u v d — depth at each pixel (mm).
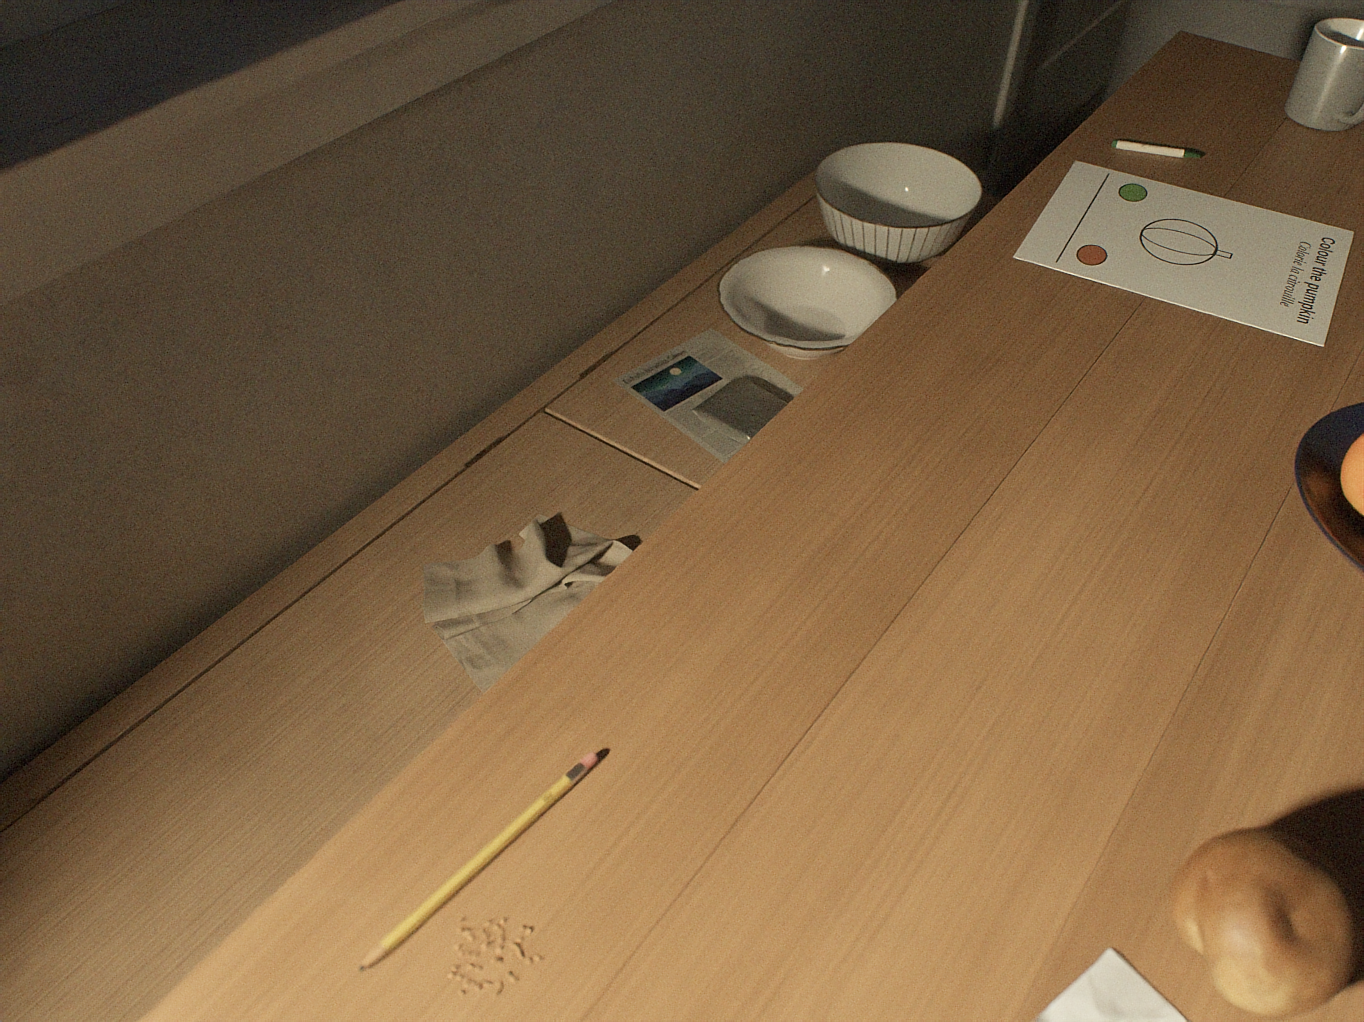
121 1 964
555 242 1370
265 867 965
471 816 666
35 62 888
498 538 1235
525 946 613
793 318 1506
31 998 885
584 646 755
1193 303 1042
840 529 834
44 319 881
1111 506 857
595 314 1509
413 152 1119
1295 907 565
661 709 721
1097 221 1137
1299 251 1106
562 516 1260
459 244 1232
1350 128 1289
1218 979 575
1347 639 772
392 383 1241
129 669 1109
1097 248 1103
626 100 1362
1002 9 2214
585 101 1301
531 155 1265
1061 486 871
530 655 748
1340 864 656
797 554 816
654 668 743
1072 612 783
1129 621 779
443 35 1067
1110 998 598
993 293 1048
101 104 844
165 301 962
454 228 1214
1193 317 1028
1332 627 779
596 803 674
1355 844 665
